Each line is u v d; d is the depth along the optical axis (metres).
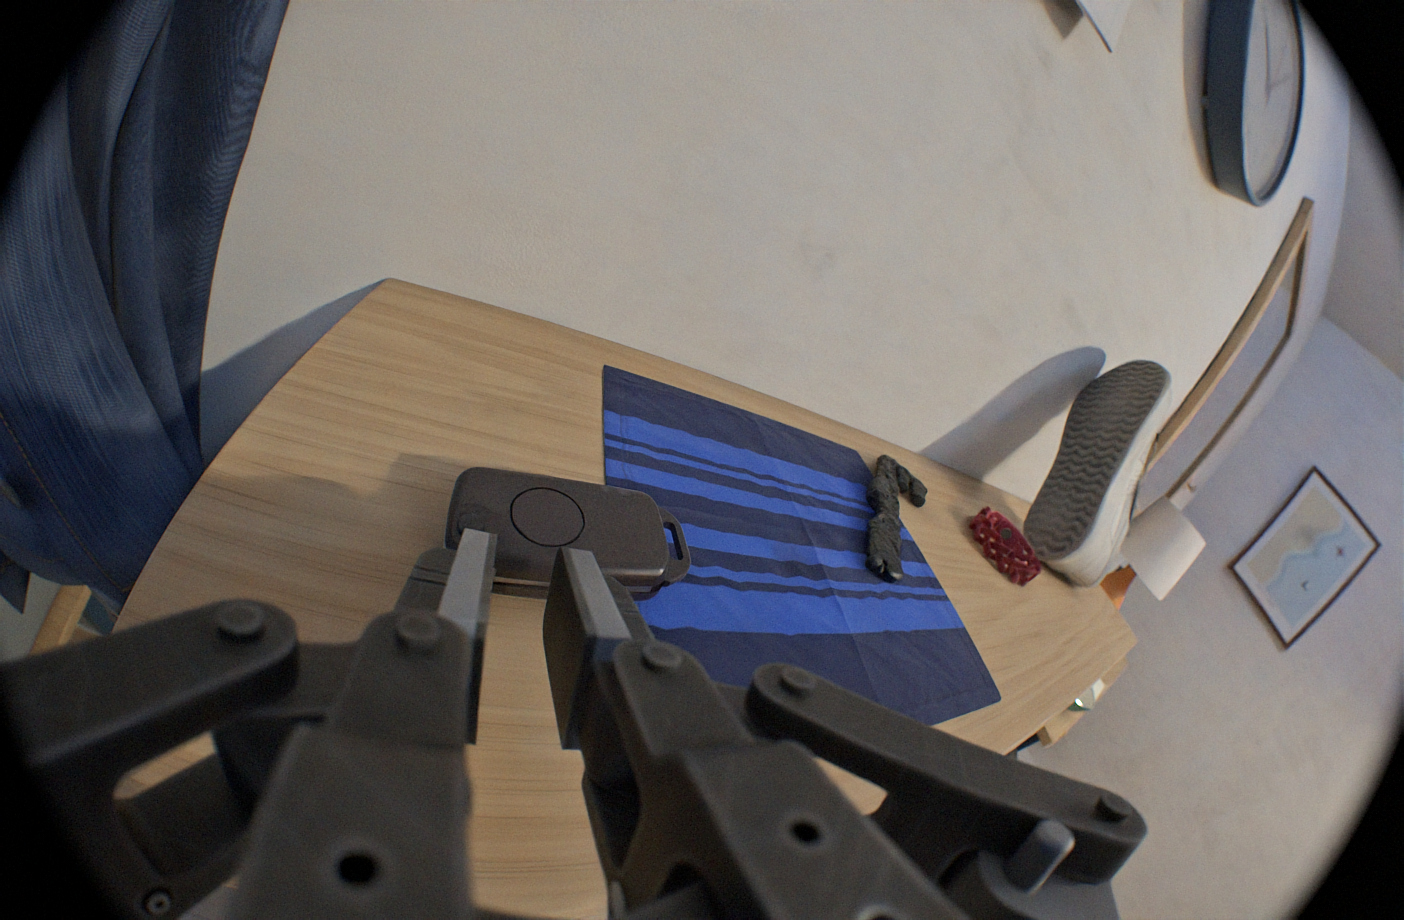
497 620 0.098
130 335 0.089
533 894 0.054
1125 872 0.737
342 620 0.075
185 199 0.104
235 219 0.135
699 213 0.216
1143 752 0.936
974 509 0.353
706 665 0.116
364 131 0.139
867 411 0.342
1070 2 0.127
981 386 0.353
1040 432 0.428
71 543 0.060
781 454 0.240
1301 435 0.639
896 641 0.162
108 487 0.080
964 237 0.250
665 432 0.201
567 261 0.218
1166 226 0.257
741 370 0.291
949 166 0.214
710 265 0.238
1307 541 0.571
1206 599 0.917
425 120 0.147
